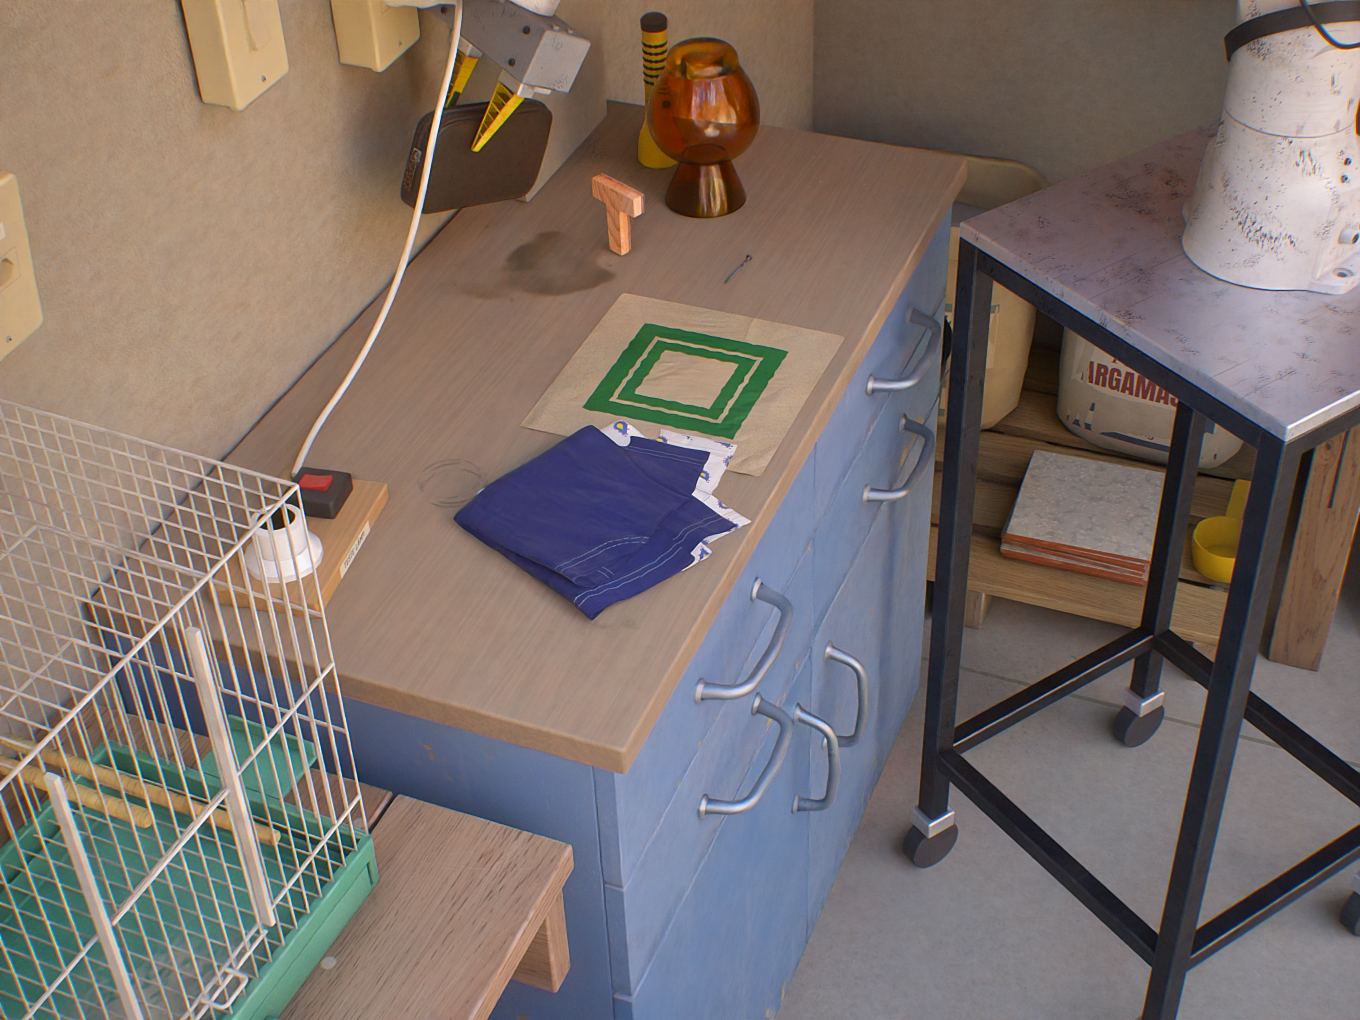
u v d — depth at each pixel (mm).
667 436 1585
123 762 1349
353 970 1250
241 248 1555
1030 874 2316
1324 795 2400
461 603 1438
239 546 1043
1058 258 1717
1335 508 2400
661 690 1363
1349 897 2198
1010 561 2632
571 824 1400
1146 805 2396
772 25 2700
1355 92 1580
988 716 2244
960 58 2820
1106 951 2223
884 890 2304
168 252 1463
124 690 1520
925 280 1939
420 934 1271
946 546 2007
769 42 2704
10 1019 1173
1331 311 1636
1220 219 1666
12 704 1406
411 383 1665
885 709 2244
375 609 1436
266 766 1326
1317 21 1434
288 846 1270
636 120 2033
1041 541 2589
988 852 2345
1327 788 2408
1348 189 1629
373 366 1688
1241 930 2005
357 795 1247
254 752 1114
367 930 1275
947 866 2329
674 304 1747
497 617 1424
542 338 1714
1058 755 2467
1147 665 2377
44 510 1390
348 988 1238
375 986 1239
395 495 1543
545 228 1864
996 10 2752
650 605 1429
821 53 2903
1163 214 1771
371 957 1257
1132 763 2452
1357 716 2504
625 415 1615
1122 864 2324
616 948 1476
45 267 1330
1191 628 2516
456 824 1346
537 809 1405
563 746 1335
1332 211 1619
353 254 1730
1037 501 2650
